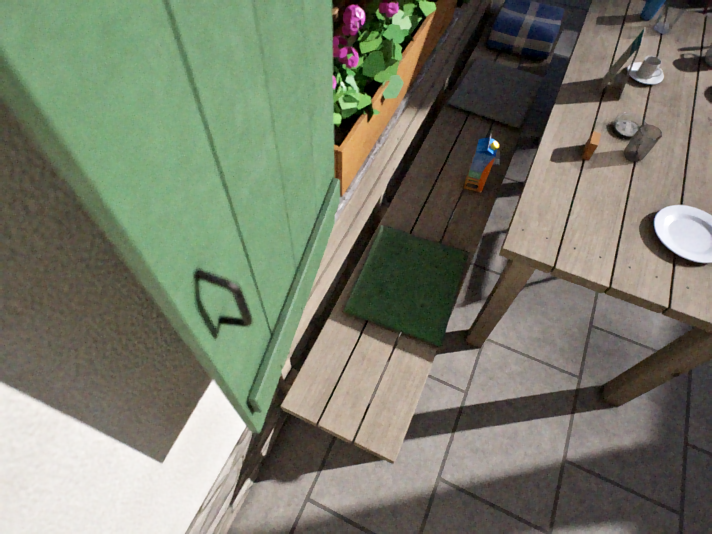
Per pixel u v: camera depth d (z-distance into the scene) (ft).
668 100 5.446
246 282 1.863
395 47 3.616
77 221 1.591
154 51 0.972
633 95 5.482
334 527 5.209
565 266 4.197
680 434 5.864
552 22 7.434
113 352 2.049
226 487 4.432
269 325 2.363
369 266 5.136
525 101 6.683
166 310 1.360
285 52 1.702
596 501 5.433
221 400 3.489
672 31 6.174
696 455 5.740
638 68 5.712
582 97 5.444
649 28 6.203
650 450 5.750
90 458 2.201
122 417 2.318
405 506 5.338
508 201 7.792
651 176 4.808
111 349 2.028
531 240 4.340
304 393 4.475
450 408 5.938
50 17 0.718
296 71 1.868
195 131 1.204
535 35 7.209
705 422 5.953
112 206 0.953
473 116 6.645
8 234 1.379
